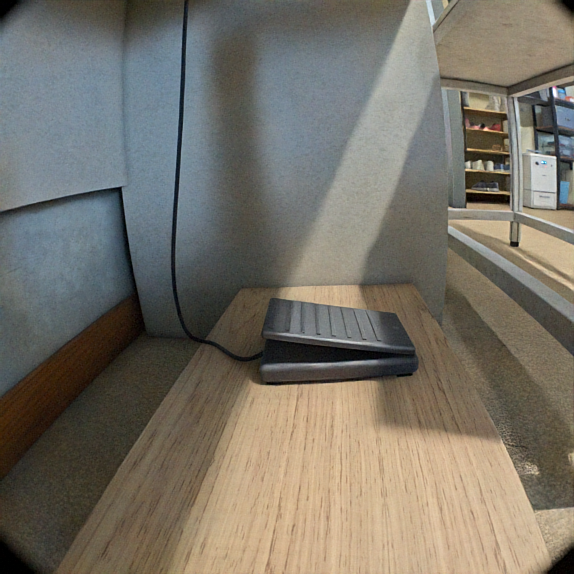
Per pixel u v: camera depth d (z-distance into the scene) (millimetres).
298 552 151
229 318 484
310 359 324
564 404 343
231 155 540
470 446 214
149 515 174
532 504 220
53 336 428
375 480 201
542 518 198
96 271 549
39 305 402
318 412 281
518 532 129
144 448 238
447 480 188
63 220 457
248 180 550
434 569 124
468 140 2725
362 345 308
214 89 506
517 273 456
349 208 546
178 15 462
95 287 545
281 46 472
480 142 2712
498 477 178
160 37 479
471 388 282
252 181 550
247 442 249
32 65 285
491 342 540
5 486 250
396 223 544
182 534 162
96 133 462
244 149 534
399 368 312
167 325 651
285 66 484
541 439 300
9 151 286
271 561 145
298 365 317
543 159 2236
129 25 472
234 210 568
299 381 328
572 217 2002
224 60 488
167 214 582
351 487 198
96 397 460
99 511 169
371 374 315
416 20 428
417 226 542
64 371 431
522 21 432
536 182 2311
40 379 376
